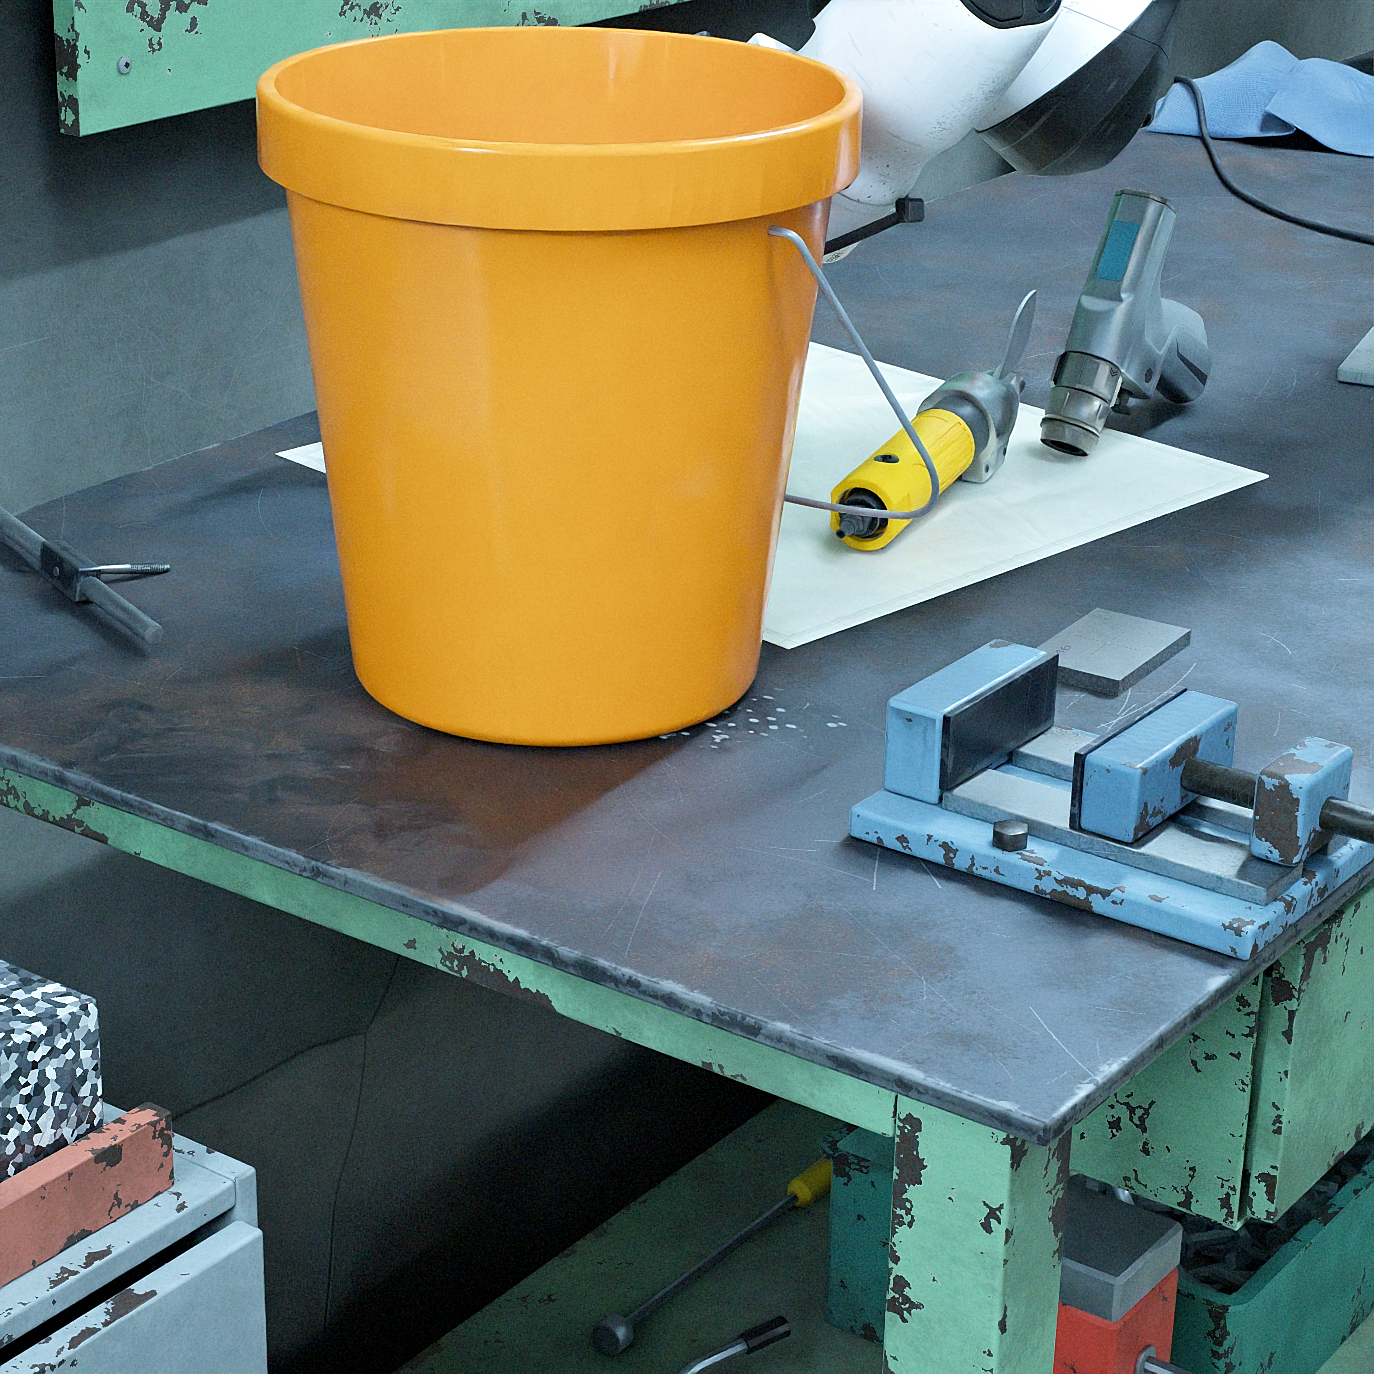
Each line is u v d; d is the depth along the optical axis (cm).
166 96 174.9
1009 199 234.6
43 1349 112.1
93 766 134.1
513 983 125.6
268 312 191.8
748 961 118.6
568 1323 213.4
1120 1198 213.5
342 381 132.9
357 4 186.0
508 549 131.9
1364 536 165.5
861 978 117.5
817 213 132.3
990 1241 114.8
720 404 131.3
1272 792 121.4
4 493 177.3
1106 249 175.8
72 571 151.5
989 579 158.1
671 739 138.2
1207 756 127.5
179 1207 118.3
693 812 131.1
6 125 170.7
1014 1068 111.4
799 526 164.7
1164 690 144.8
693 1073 256.7
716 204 125.2
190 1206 118.5
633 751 136.9
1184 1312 195.3
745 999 115.8
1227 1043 135.6
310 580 155.7
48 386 178.1
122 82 171.8
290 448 175.2
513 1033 233.4
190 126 182.4
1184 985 117.6
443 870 125.4
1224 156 250.0
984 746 129.9
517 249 125.3
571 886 124.3
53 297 176.7
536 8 200.0
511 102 146.6
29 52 170.8
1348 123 254.5
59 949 190.3
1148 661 146.2
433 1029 224.8
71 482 181.5
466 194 123.6
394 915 128.5
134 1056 198.5
